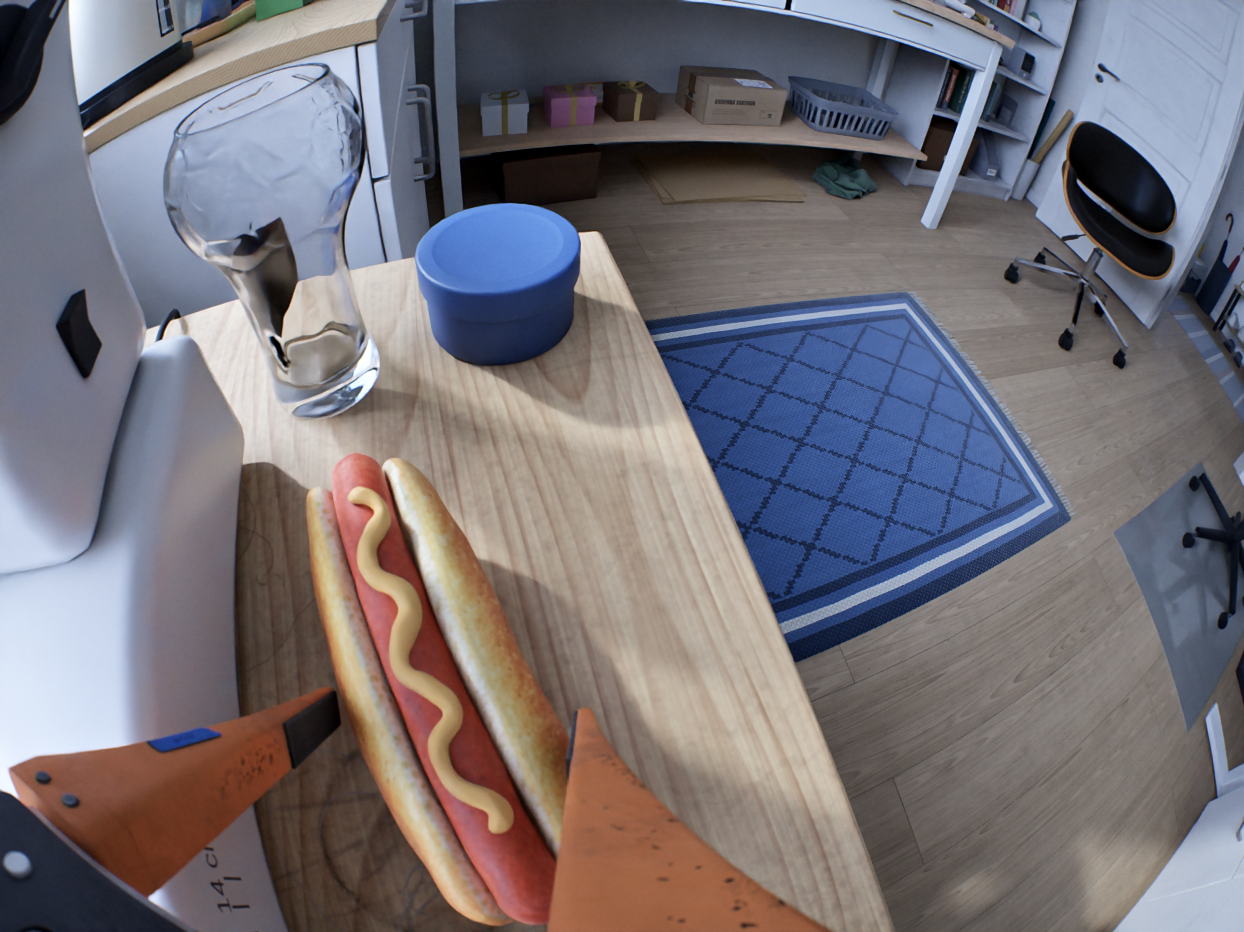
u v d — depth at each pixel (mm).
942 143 2010
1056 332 1659
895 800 786
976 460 1241
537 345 266
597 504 229
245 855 109
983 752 831
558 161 1586
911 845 732
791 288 1551
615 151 1979
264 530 205
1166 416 1508
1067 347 1578
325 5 420
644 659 194
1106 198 1500
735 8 1631
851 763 830
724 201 1810
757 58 1829
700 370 1314
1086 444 1338
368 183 447
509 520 221
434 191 1728
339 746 161
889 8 1147
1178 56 930
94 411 113
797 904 142
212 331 269
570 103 1500
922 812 769
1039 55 1694
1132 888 541
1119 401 1494
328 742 161
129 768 63
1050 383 1475
